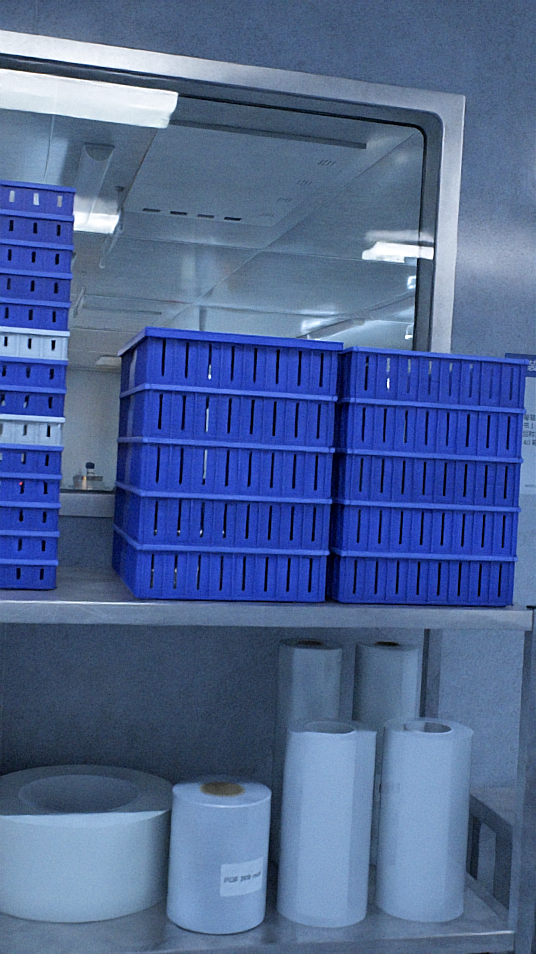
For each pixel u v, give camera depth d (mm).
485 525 1746
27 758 2081
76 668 2097
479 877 2227
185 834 1690
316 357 1673
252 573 1659
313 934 1695
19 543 1879
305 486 1670
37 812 1749
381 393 1699
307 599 1677
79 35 2062
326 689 1956
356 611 1668
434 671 2162
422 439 1716
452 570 1736
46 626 2081
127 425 1836
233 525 1649
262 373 1653
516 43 2271
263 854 1716
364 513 1697
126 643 2118
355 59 2190
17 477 1645
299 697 1951
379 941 1693
